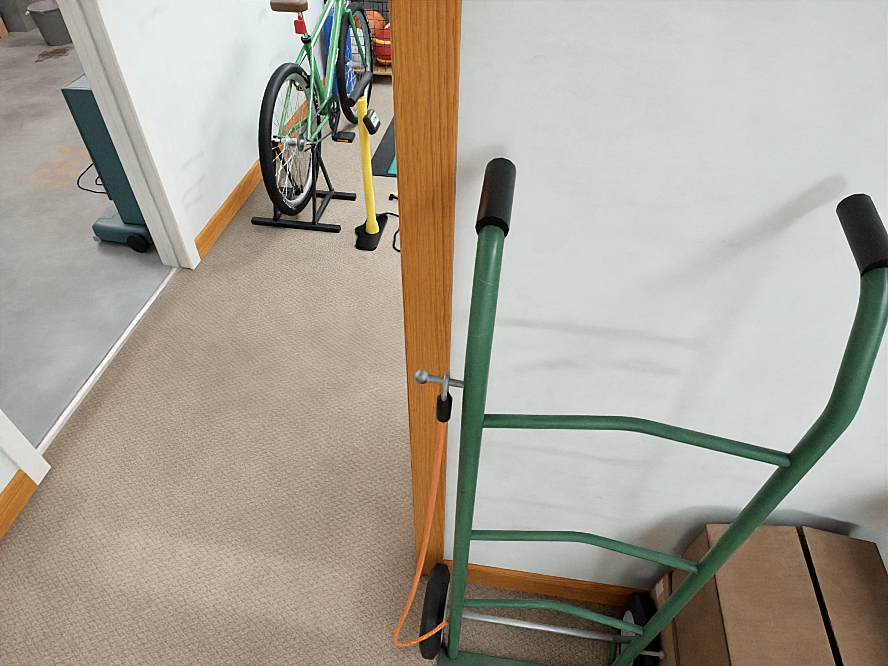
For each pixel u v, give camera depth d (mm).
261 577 1406
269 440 1694
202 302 2122
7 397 1791
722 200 604
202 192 2273
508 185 547
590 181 613
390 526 1508
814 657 816
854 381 506
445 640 1309
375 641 1306
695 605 991
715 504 1016
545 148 595
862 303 496
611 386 838
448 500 1155
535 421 619
